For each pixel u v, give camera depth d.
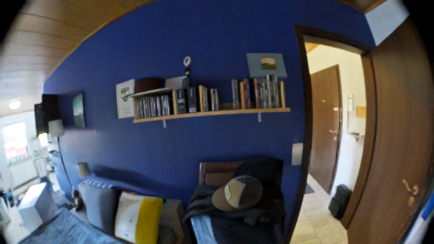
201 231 0.665
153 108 0.859
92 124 1.171
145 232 0.806
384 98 0.561
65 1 0.291
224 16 0.809
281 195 0.725
